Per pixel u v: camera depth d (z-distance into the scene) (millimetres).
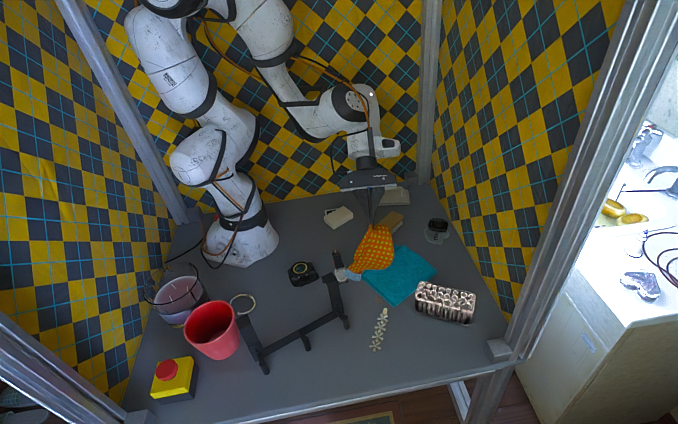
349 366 773
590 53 458
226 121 827
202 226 1153
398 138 1149
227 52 909
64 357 624
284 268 998
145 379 788
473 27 748
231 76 947
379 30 934
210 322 835
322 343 819
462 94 856
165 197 1101
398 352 788
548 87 548
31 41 672
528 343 714
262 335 846
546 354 1126
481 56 735
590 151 432
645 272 780
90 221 752
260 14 685
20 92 626
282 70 826
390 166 1213
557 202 510
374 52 968
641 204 1023
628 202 1062
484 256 888
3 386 1559
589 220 500
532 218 651
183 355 824
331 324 854
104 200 812
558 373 1074
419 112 1087
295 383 755
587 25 455
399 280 926
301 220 1145
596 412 1119
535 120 594
